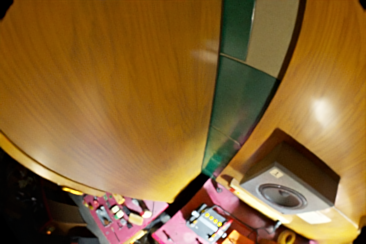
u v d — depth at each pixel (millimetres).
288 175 185
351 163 84
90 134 120
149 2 88
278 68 176
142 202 813
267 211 435
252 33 170
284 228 516
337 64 73
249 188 345
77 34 61
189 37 158
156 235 618
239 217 671
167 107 210
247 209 700
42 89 56
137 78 136
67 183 110
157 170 316
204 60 216
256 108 268
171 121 243
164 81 173
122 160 188
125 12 80
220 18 178
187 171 600
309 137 172
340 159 113
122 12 78
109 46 90
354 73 50
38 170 67
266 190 286
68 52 63
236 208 719
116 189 213
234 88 282
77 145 110
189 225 545
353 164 78
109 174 177
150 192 372
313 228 239
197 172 883
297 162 193
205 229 523
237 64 236
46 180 1102
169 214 1345
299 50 116
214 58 238
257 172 277
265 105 244
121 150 175
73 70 75
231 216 685
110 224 667
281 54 156
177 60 168
